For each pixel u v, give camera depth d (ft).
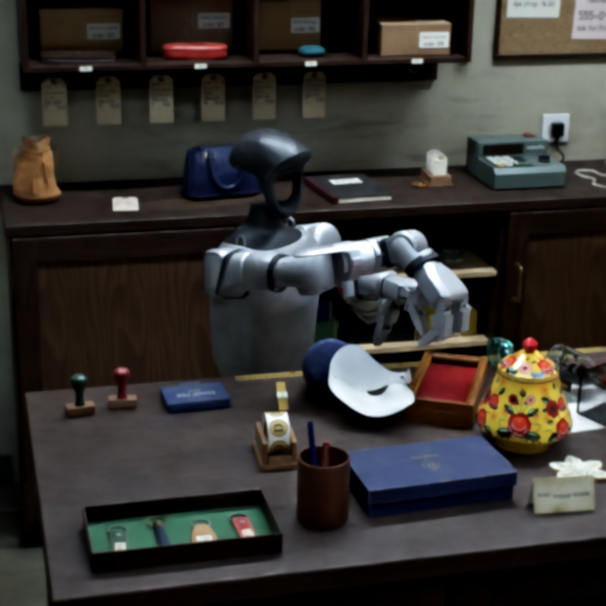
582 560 6.025
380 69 12.168
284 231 7.807
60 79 11.412
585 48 12.618
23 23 10.476
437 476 6.124
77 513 6.037
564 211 11.702
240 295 7.628
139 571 5.577
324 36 11.979
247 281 7.257
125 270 10.927
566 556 5.909
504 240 11.727
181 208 11.124
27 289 10.752
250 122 12.104
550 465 6.526
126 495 6.207
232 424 6.966
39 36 11.138
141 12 10.668
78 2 11.362
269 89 11.884
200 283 11.124
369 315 8.331
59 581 5.492
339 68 12.071
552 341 12.140
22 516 12.128
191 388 7.267
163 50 11.078
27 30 10.504
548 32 12.473
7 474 12.629
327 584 5.652
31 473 11.295
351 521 6.012
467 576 5.895
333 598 5.766
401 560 5.708
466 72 12.449
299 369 8.046
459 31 11.584
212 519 5.972
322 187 11.622
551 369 6.602
